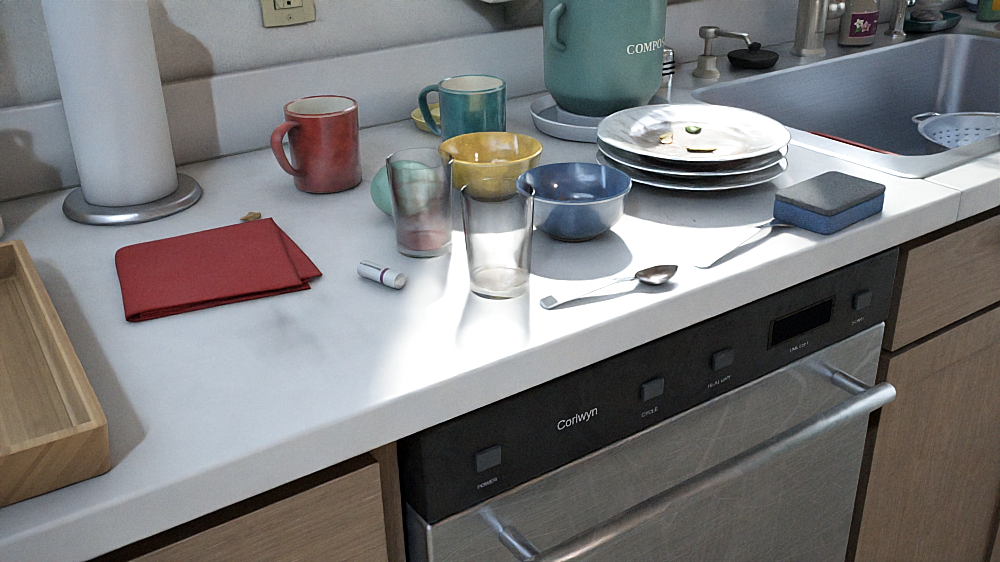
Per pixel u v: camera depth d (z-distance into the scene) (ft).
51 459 1.967
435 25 4.407
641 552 3.172
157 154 3.385
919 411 4.058
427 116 3.917
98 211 3.344
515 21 4.620
